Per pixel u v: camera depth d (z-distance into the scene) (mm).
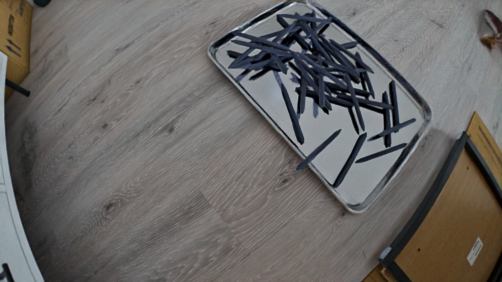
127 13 542
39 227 338
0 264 128
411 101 443
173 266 337
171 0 550
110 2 569
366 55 482
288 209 374
